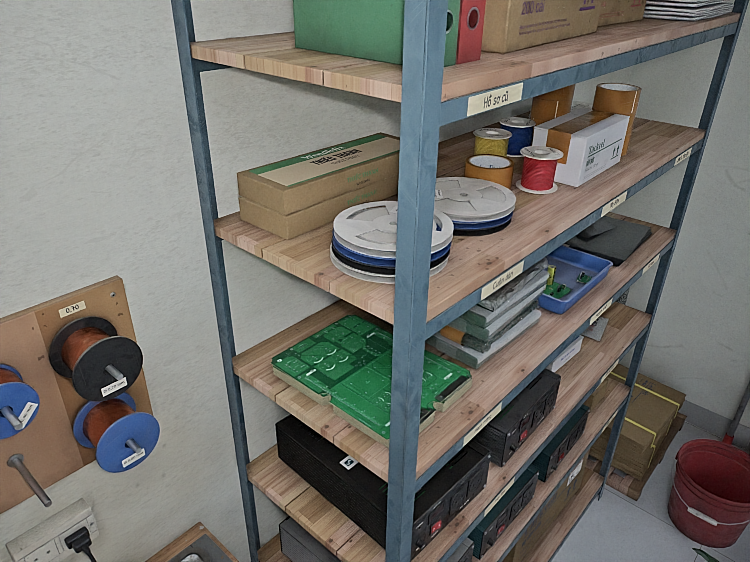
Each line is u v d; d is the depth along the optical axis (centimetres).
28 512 92.1
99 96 78.8
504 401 106.5
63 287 84.0
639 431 219.8
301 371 105.4
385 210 90.9
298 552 134.1
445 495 107.4
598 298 133.9
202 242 99.5
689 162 159.3
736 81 200.2
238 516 132.6
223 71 91.5
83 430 90.7
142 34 80.3
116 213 86.2
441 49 57.7
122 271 90.1
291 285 119.8
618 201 116.8
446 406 100.3
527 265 93.2
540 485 159.4
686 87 210.9
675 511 208.7
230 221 97.8
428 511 104.3
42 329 82.0
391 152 106.0
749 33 193.1
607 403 188.8
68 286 84.5
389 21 69.3
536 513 154.1
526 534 180.2
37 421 86.1
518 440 128.8
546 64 75.8
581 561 198.0
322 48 78.1
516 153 130.7
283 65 71.0
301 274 84.3
